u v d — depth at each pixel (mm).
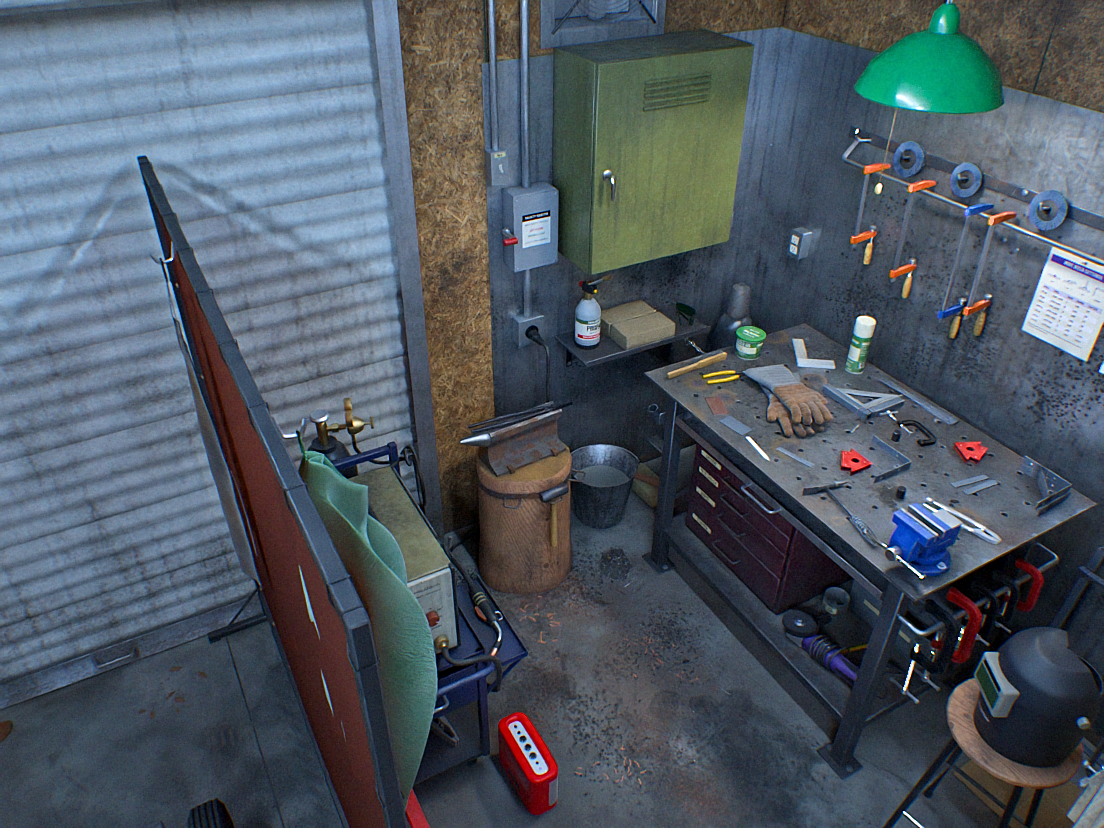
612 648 3116
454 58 2577
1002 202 2531
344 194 2601
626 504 3663
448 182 2781
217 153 2351
